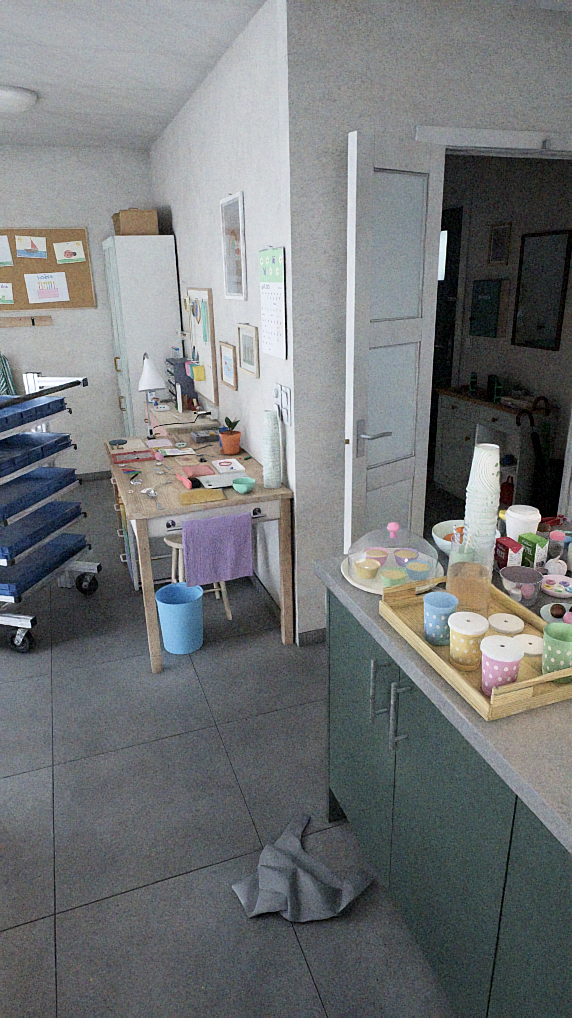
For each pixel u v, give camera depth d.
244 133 2.684
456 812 1.229
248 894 1.769
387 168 2.203
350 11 2.171
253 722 2.471
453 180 4.739
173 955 1.631
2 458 3.010
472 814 1.174
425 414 2.688
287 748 2.332
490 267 4.481
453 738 1.201
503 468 4.256
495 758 1.024
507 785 1.055
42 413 2.960
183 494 2.653
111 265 4.497
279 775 2.207
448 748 1.224
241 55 2.585
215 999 1.529
